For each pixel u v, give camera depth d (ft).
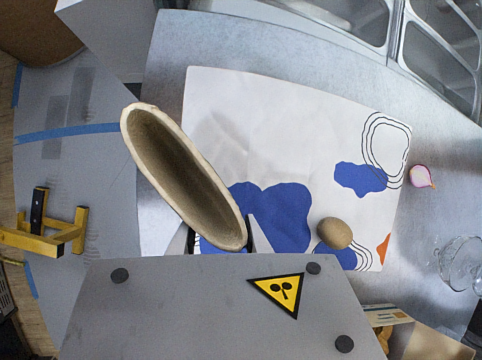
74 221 2.499
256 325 0.218
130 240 3.070
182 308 0.203
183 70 0.537
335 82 0.759
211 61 0.559
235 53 0.574
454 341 1.134
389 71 0.803
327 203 1.001
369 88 0.817
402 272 1.389
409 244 1.313
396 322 1.226
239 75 0.622
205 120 0.658
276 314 0.233
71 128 1.891
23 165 1.676
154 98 0.545
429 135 1.037
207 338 0.193
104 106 2.004
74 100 1.712
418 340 1.292
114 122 2.195
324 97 0.775
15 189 1.737
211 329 0.200
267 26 0.554
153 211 0.725
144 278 0.208
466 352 1.093
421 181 1.067
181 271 0.229
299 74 0.697
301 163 0.874
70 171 2.167
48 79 1.297
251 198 0.860
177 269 0.229
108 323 0.166
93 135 2.123
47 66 1.159
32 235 1.633
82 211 2.422
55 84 1.409
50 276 2.574
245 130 0.732
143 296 0.195
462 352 1.109
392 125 0.938
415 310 1.615
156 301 0.197
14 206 1.826
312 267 0.288
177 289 0.214
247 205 0.866
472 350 1.068
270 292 0.248
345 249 1.147
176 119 0.616
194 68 0.548
